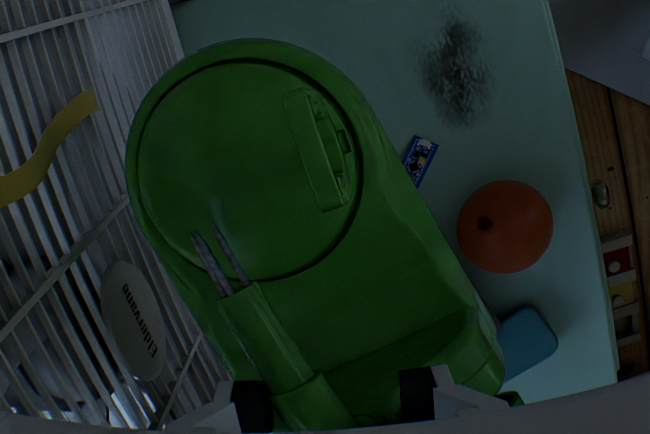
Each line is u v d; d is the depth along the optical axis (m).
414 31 0.616
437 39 0.616
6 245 0.269
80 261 0.377
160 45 0.552
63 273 0.304
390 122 0.622
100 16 0.454
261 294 0.196
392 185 0.302
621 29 1.326
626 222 1.371
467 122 0.622
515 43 0.616
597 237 0.648
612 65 1.332
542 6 0.614
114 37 0.471
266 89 0.290
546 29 0.615
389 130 0.623
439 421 0.152
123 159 0.429
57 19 0.383
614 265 1.313
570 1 1.322
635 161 1.360
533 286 0.635
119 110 0.443
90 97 0.379
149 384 0.342
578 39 1.328
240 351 0.285
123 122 0.443
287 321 0.288
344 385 0.244
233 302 0.190
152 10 0.566
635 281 1.382
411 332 0.276
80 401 0.340
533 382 0.645
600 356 0.642
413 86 0.620
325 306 0.289
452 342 0.239
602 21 1.325
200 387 0.409
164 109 0.291
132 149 0.302
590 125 1.354
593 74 1.333
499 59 0.617
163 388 0.359
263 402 0.183
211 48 0.312
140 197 0.298
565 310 0.637
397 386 0.218
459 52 0.617
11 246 0.269
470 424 0.148
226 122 0.284
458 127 0.622
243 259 0.278
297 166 0.281
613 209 1.368
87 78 0.409
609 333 0.640
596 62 1.331
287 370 0.186
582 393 0.156
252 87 0.290
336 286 0.291
